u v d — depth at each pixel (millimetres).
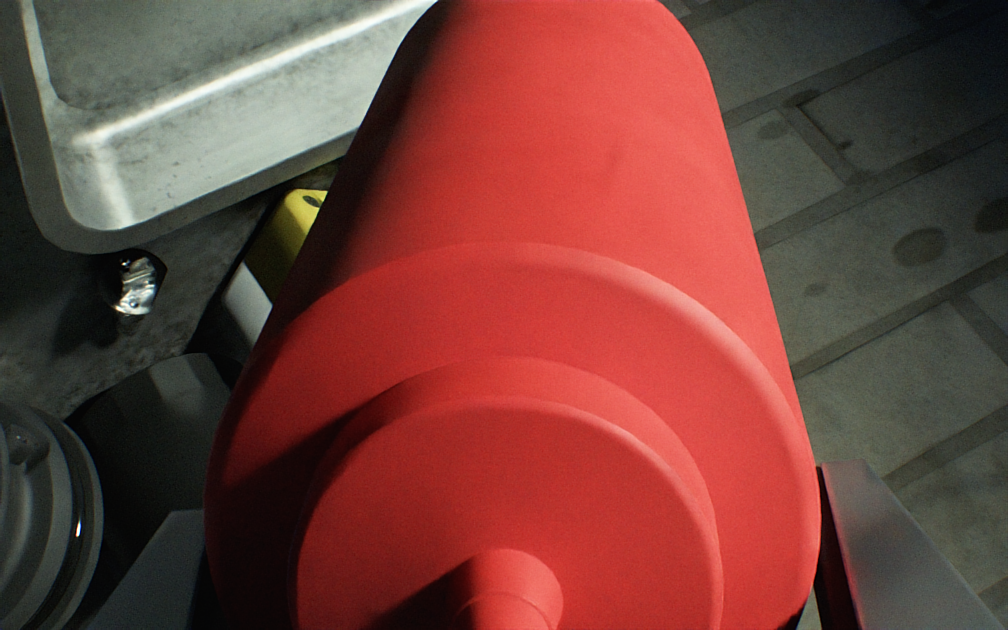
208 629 176
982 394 942
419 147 204
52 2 541
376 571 161
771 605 173
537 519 159
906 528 178
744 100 1058
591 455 157
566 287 164
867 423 930
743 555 171
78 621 750
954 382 946
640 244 171
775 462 168
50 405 681
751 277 194
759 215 1008
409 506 159
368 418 162
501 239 165
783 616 173
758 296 190
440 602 162
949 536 896
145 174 583
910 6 1110
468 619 153
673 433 166
